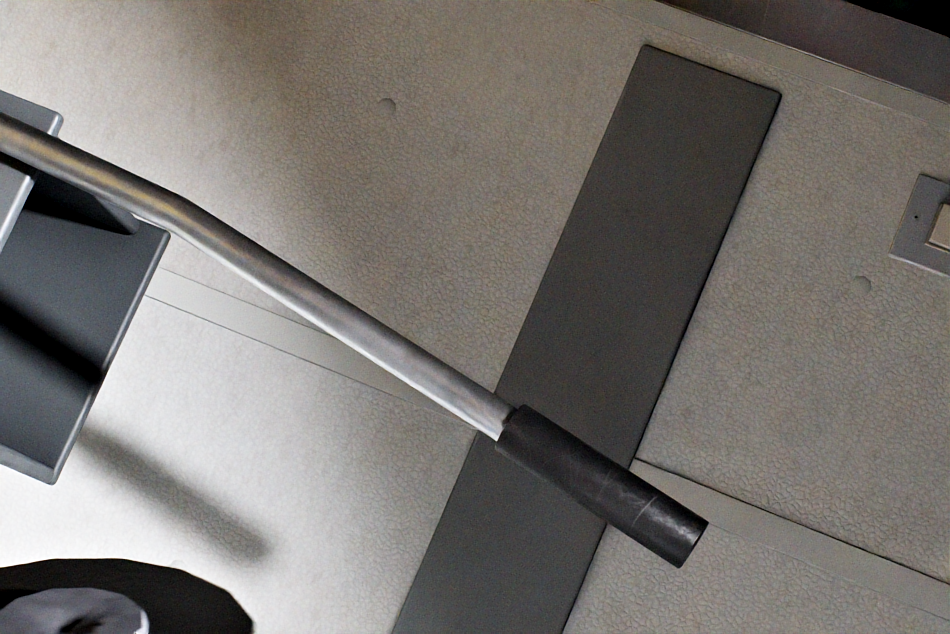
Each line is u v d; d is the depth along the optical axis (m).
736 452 1.423
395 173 1.500
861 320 1.437
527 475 1.428
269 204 1.503
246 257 1.071
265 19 1.541
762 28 1.497
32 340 1.375
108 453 1.468
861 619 1.386
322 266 1.487
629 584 1.407
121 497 1.459
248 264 1.071
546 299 1.458
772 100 1.478
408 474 1.442
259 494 1.450
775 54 1.491
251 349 1.477
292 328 1.475
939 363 1.424
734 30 1.499
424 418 1.451
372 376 1.460
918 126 1.468
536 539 1.416
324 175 1.505
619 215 1.468
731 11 1.503
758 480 1.416
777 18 1.498
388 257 1.484
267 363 1.473
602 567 1.412
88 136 1.531
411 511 1.436
